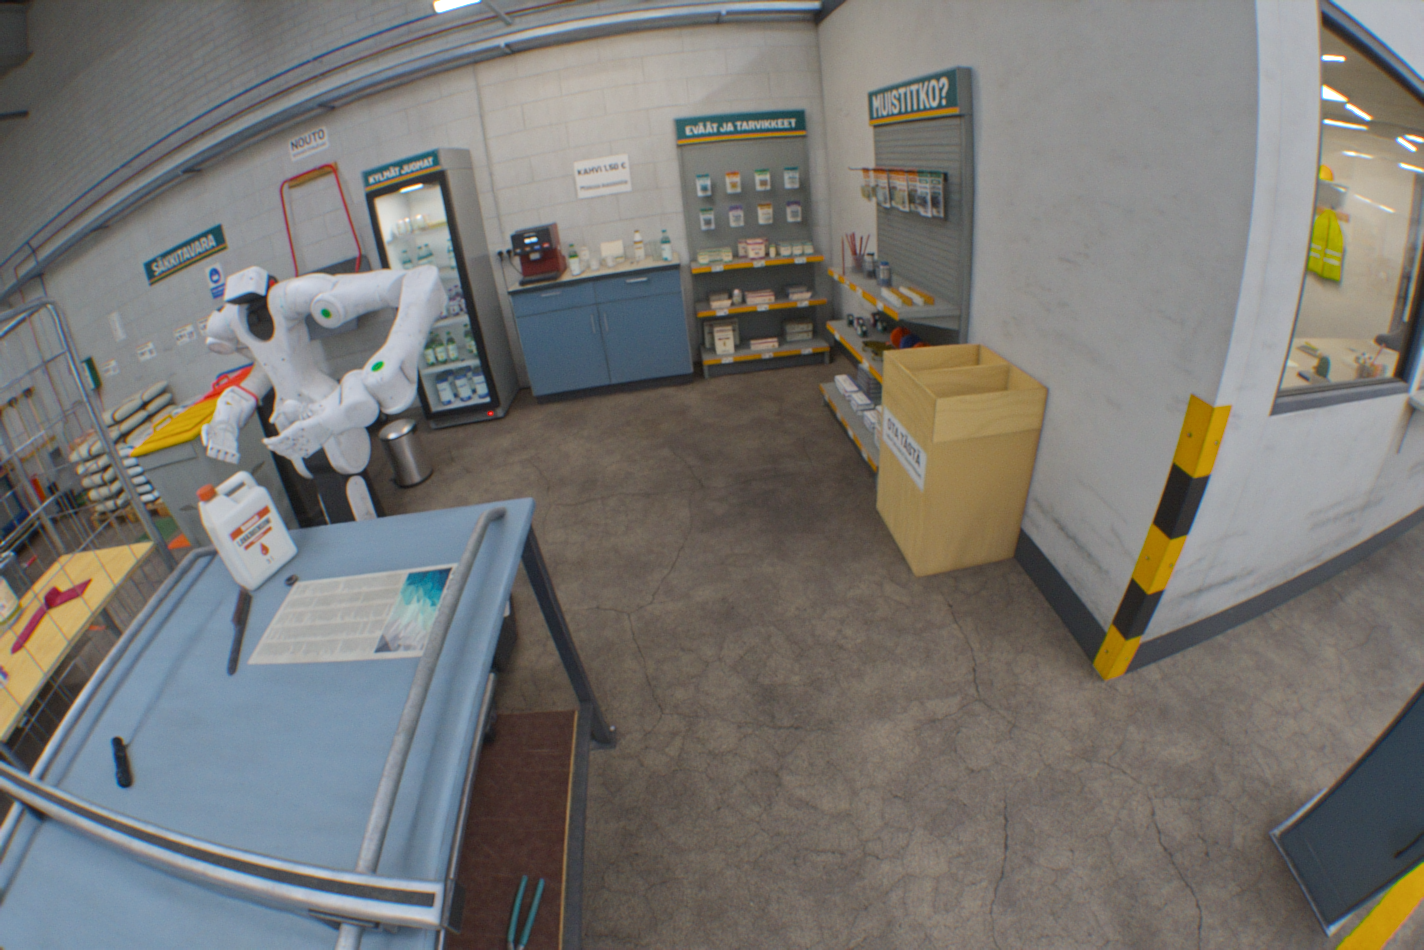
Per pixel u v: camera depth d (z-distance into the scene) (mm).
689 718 1687
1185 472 1149
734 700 1733
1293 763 1045
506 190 3650
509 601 2092
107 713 638
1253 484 1182
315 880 395
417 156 2882
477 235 3569
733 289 3980
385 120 3219
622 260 3876
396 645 835
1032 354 1822
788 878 1206
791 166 3740
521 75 3230
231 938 371
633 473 3052
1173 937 803
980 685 1645
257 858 403
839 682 1747
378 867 500
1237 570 1377
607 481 3006
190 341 3739
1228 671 1423
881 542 2340
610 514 2730
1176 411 1162
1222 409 1025
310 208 3435
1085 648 1653
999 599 1958
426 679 707
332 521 1417
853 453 3006
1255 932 703
